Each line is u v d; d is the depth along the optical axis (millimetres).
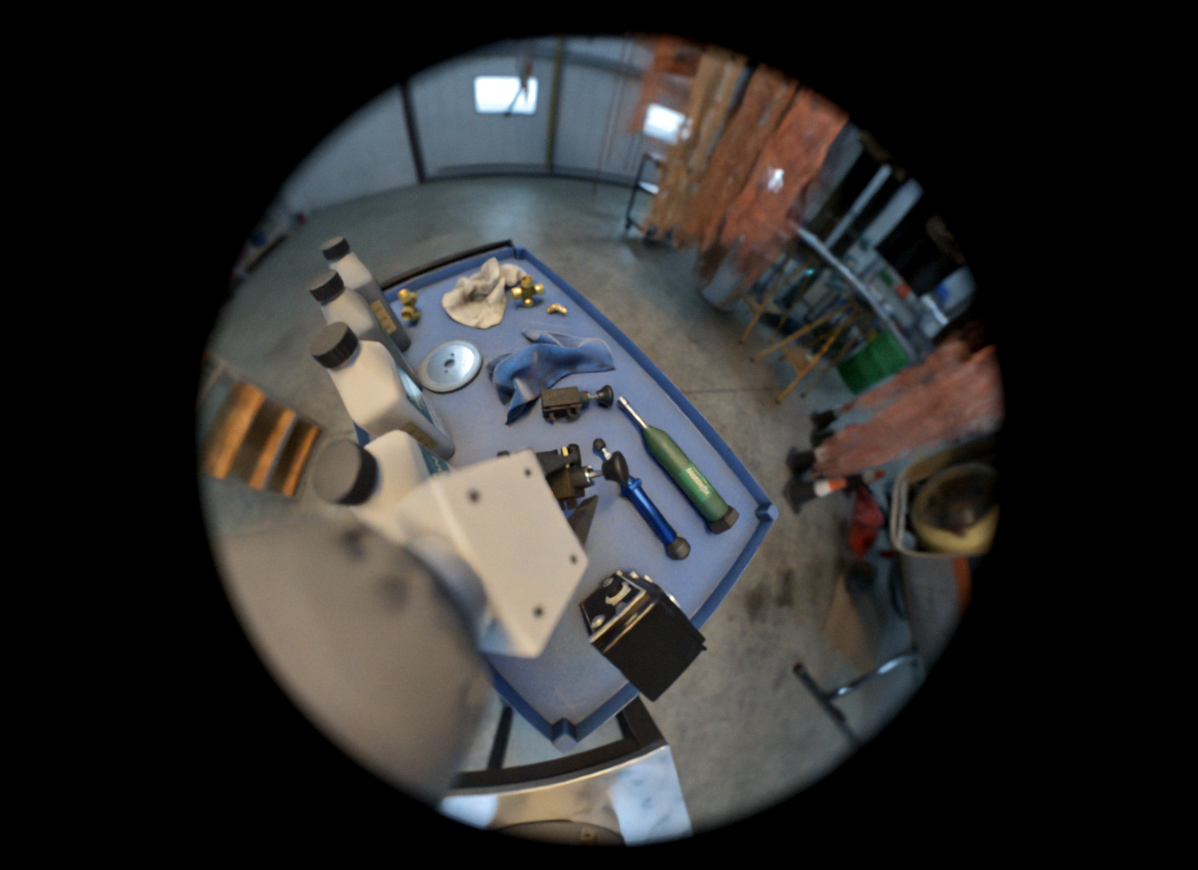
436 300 436
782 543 1293
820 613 1125
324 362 120
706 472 397
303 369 1049
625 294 1945
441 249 1824
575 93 2092
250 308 1059
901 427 643
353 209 2166
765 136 448
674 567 322
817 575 1243
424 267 446
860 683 676
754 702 833
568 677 233
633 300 1929
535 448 353
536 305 478
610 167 3652
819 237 757
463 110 1914
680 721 765
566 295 510
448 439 303
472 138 2461
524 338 433
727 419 1594
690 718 776
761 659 958
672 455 349
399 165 2342
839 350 2418
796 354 1639
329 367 126
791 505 1411
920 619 500
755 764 624
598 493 345
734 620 1045
